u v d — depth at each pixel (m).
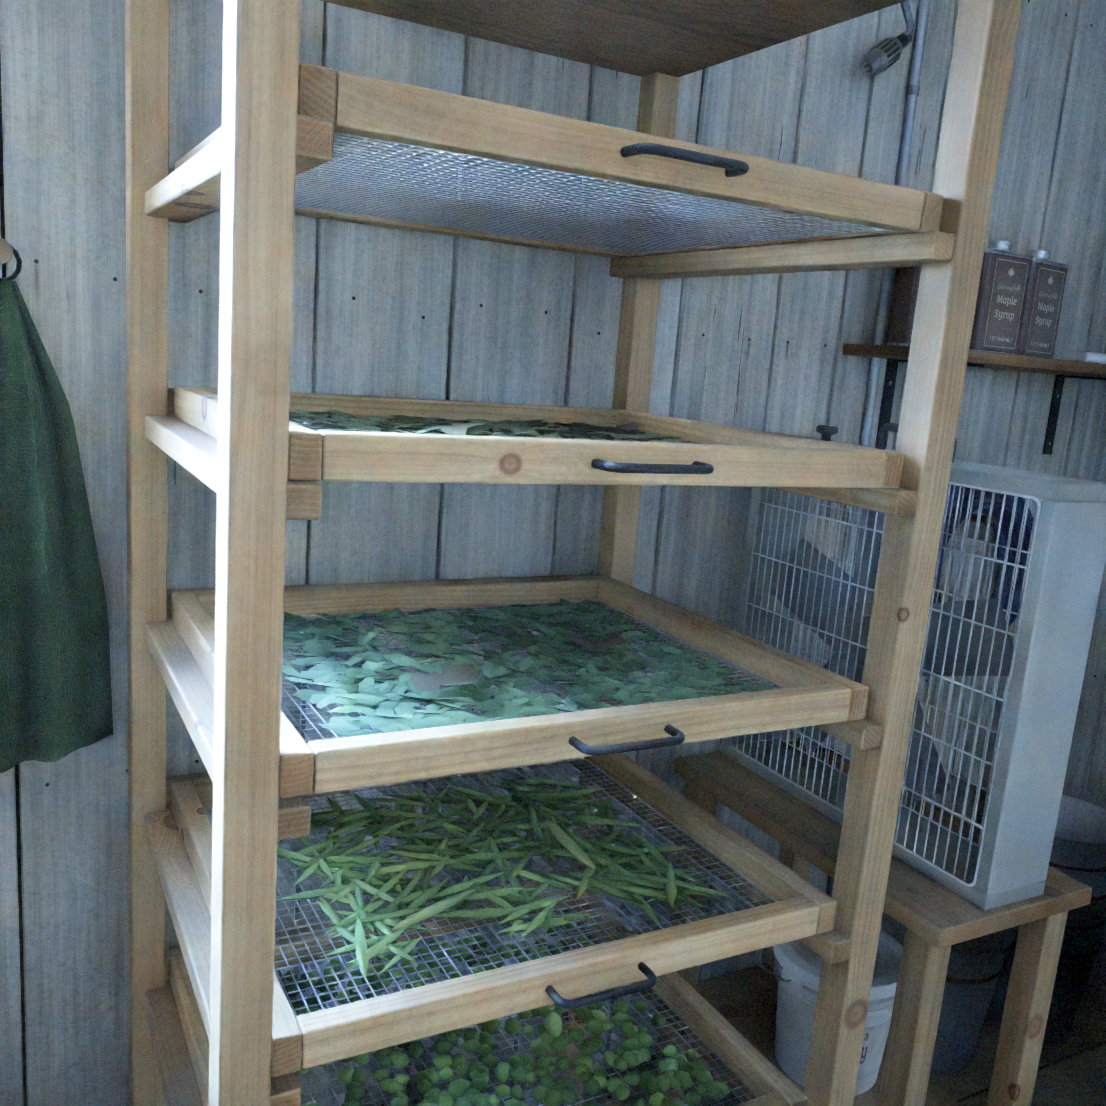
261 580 0.709
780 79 1.588
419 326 1.398
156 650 1.119
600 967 0.959
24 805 1.285
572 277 1.491
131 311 1.126
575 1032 1.244
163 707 1.232
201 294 1.259
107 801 1.333
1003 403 1.979
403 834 1.202
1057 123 1.890
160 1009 1.262
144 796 1.243
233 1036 0.771
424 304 1.394
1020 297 1.724
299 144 0.664
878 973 1.478
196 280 1.253
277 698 0.732
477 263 1.418
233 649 0.709
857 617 1.465
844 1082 1.132
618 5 1.123
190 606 1.152
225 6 0.653
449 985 0.901
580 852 1.173
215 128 1.228
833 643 1.488
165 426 1.047
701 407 1.646
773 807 1.493
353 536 1.415
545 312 1.481
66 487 1.192
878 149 1.707
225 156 0.665
